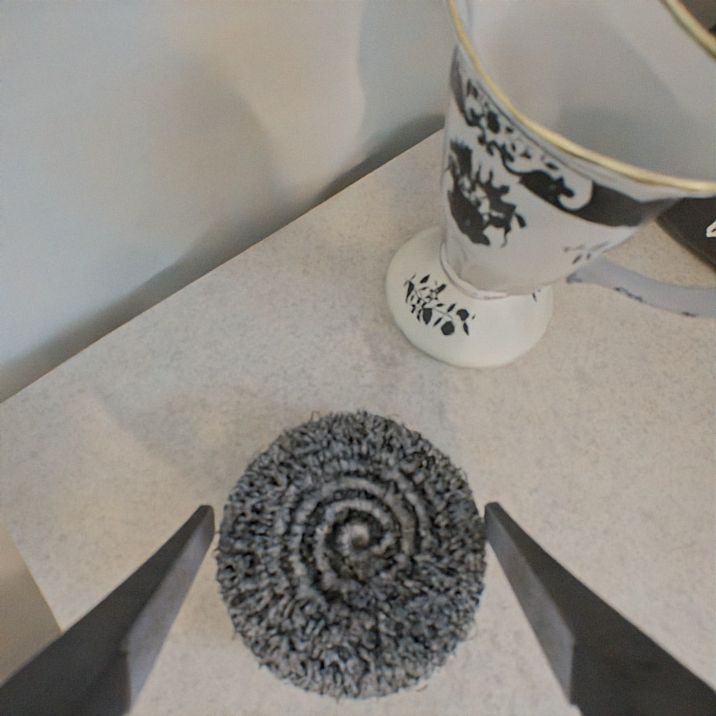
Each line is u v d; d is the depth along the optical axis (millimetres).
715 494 174
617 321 200
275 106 182
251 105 174
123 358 180
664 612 157
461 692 145
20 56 117
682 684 79
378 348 189
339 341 189
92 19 120
